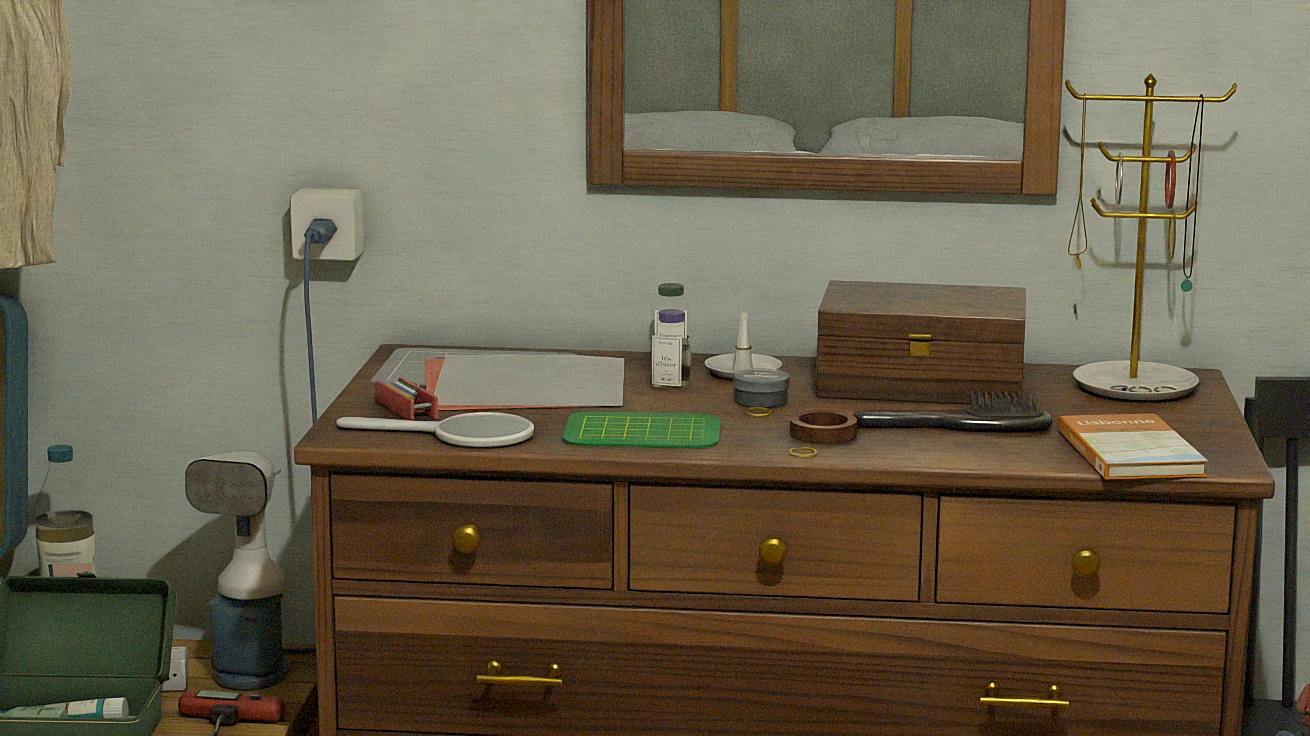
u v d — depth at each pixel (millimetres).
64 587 3133
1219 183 3074
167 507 3333
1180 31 3030
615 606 2791
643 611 2784
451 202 3181
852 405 2935
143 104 3189
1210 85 3044
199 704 3051
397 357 3136
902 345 2935
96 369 3292
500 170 3164
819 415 2841
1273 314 3110
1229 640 2725
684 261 3170
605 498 2753
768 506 2736
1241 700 2742
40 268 3262
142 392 3293
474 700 2833
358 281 3222
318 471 2783
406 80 3146
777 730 2805
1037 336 3149
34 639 3112
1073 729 2768
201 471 3070
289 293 3236
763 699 2797
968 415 2830
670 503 2747
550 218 3174
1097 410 2919
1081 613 2734
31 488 3346
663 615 2782
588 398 2948
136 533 3348
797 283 3163
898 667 2770
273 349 3259
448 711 2840
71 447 3197
